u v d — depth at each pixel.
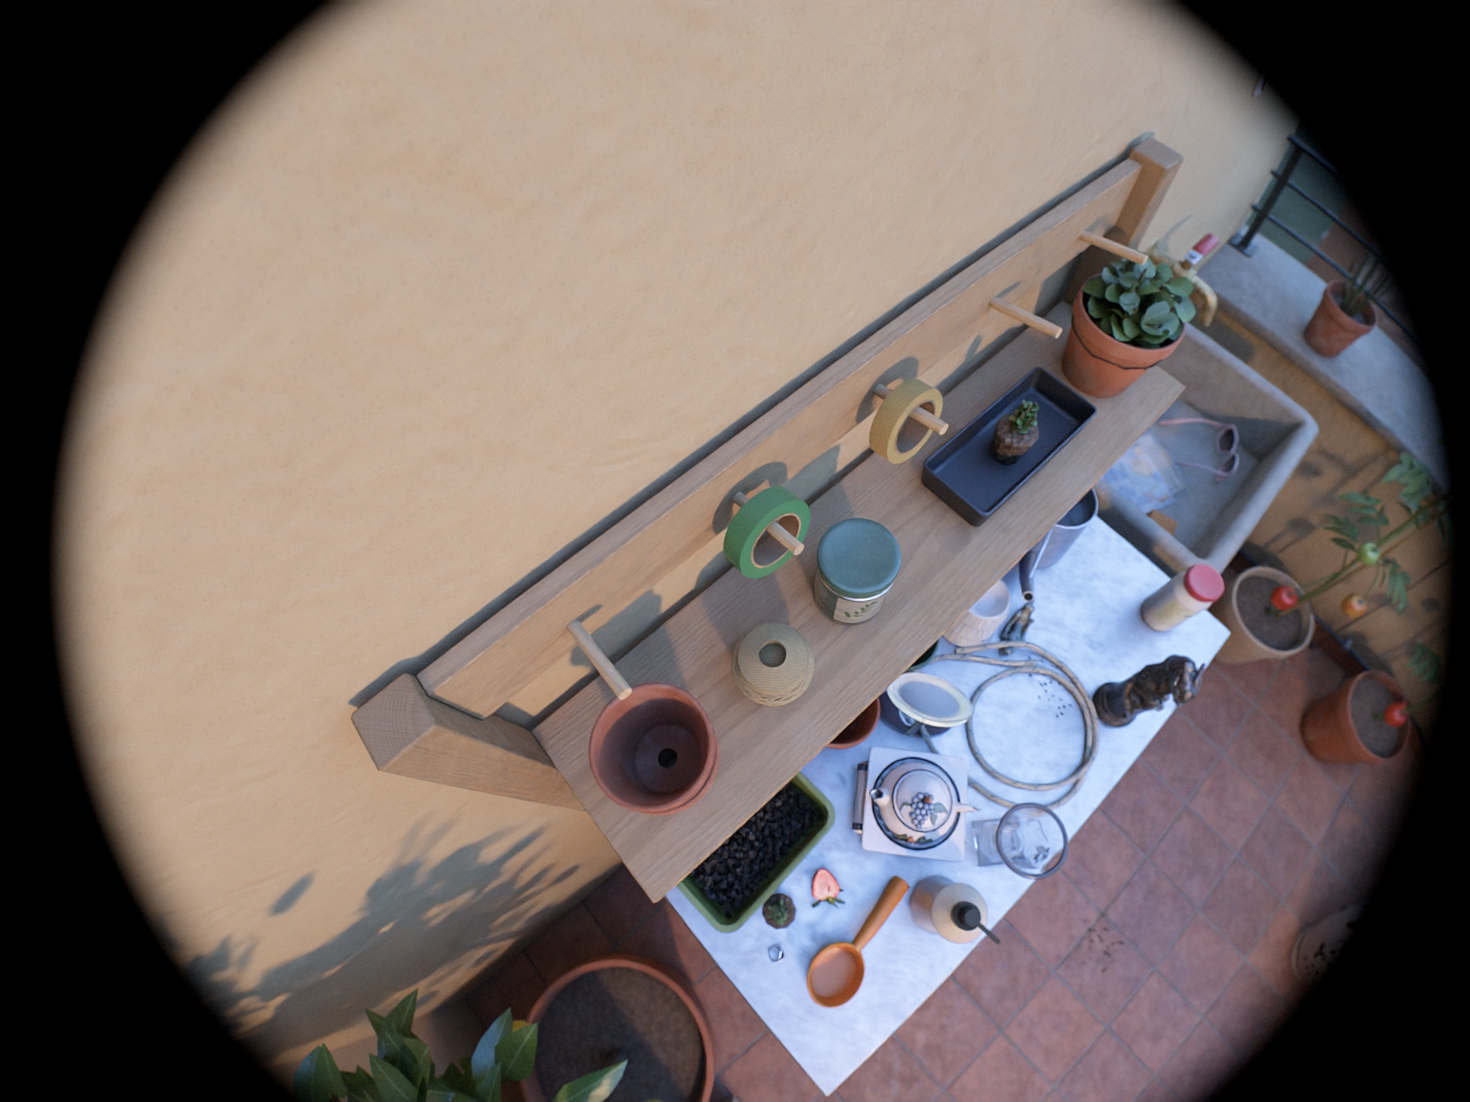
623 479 0.402
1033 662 0.913
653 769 0.492
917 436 0.522
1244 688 1.704
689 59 0.227
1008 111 0.397
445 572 0.344
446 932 0.888
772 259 0.350
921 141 0.361
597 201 0.248
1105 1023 1.370
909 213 0.409
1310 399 1.359
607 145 0.232
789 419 0.442
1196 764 1.624
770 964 0.769
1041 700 0.898
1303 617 1.558
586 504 0.393
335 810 0.432
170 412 0.183
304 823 0.413
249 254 0.171
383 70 0.160
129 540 0.198
